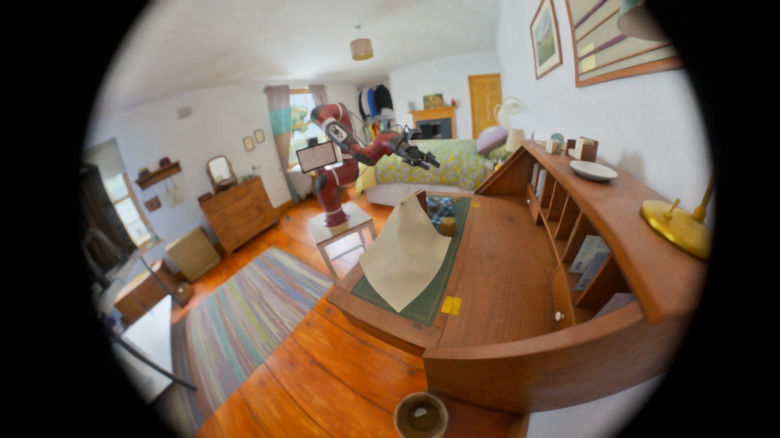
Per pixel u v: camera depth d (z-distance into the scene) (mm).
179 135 1299
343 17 1324
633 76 130
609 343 65
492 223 606
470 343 268
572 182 218
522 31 850
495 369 169
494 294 355
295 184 3328
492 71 2849
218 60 1100
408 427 410
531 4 514
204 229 1788
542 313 270
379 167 2304
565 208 314
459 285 405
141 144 816
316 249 1875
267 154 2696
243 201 2049
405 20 1593
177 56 612
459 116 3702
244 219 2076
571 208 305
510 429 319
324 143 1014
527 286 344
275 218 2556
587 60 272
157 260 1080
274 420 409
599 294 163
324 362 779
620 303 110
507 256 449
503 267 419
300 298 1249
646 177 156
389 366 751
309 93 3390
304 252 1847
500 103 3113
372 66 3274
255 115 2340
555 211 408
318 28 1408
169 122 1119
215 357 649
